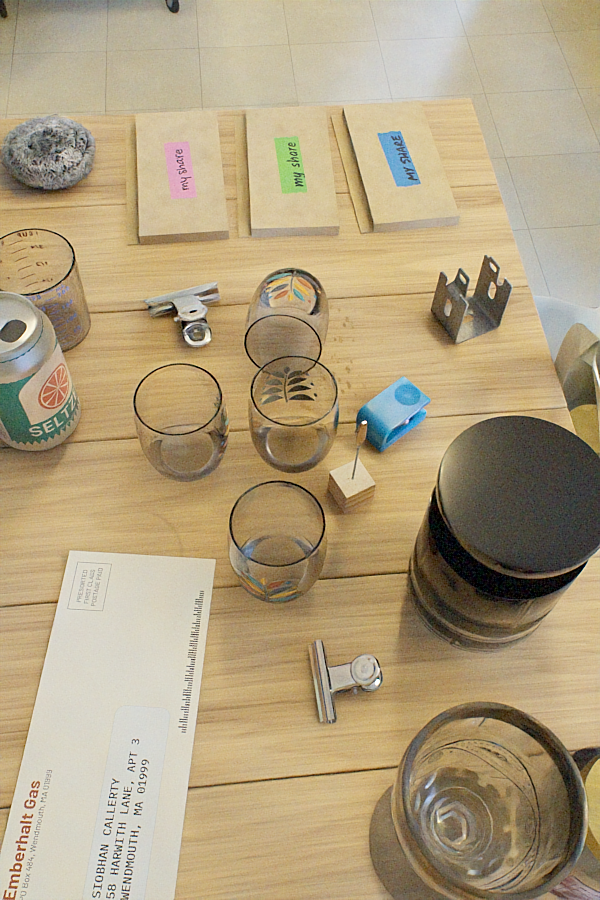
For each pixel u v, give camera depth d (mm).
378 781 527
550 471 480
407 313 726
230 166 818
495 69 2119
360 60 2129
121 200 791
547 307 852
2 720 542
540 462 483
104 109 2011
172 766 527
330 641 573
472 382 689
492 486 474
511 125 2010
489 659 569
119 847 503
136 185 799
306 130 831
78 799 516
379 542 612
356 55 2139
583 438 874
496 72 2113
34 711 543
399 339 711
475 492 472
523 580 493
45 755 529
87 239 764
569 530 461
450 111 867
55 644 566
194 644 568
